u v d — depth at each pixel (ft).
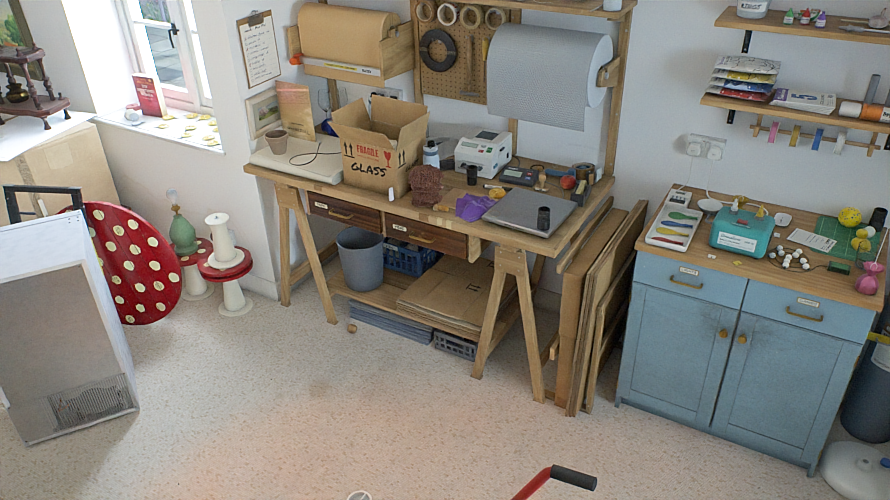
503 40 9.264
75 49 12.339
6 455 9.889
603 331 10.125
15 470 9.657
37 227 9.740
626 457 9.557
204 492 9.257
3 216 11.425
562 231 9.119
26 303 8.966
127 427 10.279
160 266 11.585
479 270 11.816
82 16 12.241
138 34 12.937
